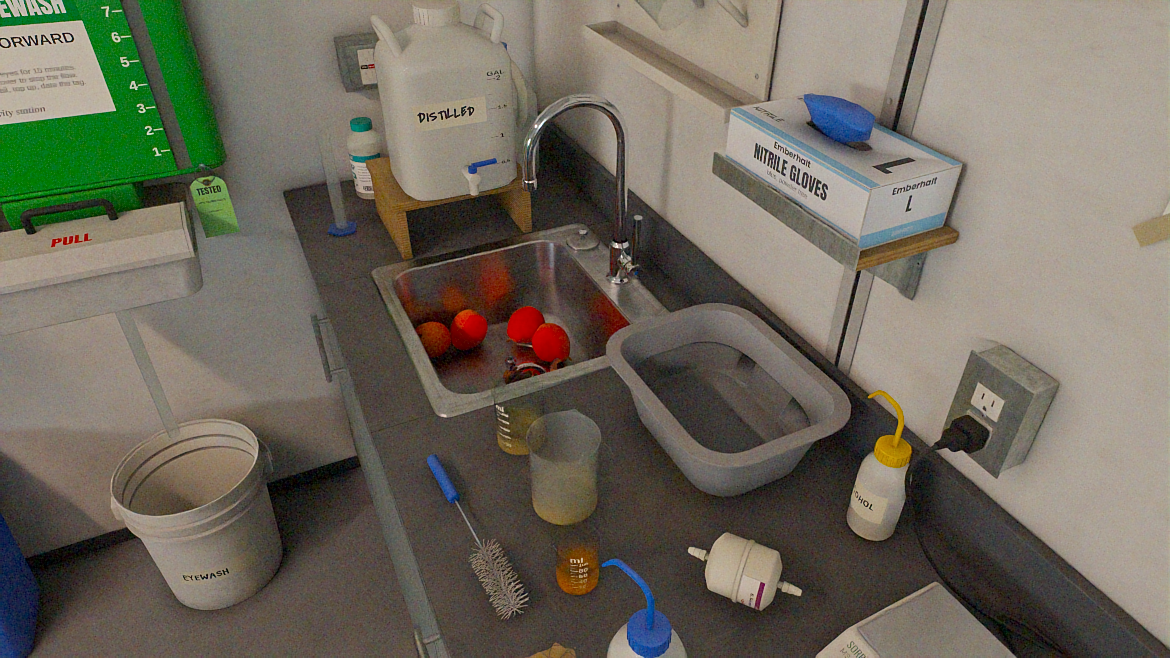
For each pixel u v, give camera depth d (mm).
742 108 955
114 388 1849
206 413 1989
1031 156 767
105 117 1347
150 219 1375
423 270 1497
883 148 858
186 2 1504
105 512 2016
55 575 2000
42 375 1762
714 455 937
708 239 1349
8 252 1281
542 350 1495
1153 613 777
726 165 979
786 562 952
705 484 1015
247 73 1613
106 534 2047
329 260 1514
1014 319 831
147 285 1357
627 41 1394
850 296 1052
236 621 1892
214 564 1822
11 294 1269
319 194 1740
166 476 1940
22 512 1918
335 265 1499
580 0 1567
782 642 867
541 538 978
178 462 1951
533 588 920
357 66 1640
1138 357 723
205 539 1767
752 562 869
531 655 852
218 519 1757
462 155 1419
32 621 1866
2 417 1774
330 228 1606
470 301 1576
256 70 1617
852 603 907
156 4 1293
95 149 1366
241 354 1943
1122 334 731
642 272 1397
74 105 1319
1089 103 705
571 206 1703
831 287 1085
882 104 920
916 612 840
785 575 937
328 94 1703
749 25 1083
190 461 1970
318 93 1693
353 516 2149
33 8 1229
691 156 1332
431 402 1179
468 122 1389
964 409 865
